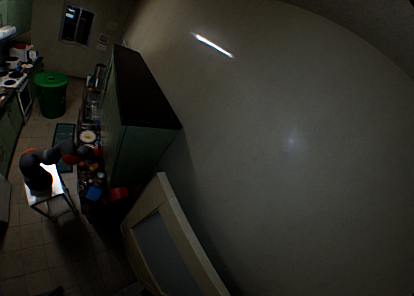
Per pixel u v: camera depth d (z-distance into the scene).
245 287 0.414
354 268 0.154
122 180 0.799
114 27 2.357
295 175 0.325
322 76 0.246
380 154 0.152
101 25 2.121
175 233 0.437
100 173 1.289
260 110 0.396
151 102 0.618
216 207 0.537
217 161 0.529
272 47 0.334
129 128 0.473
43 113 1.610
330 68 0.224
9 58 0.734
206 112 0.558
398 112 0.108
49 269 0.690
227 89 0.478
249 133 0.429
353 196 0.201
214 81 0.518
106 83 0.945
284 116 0.343
